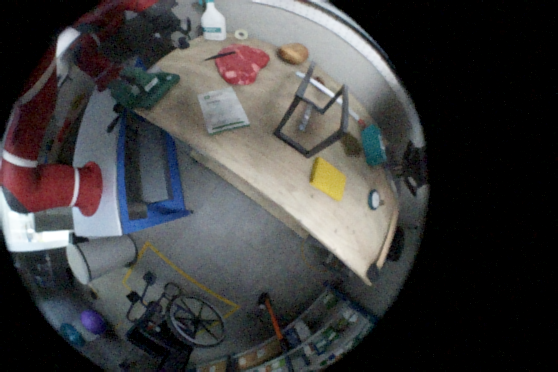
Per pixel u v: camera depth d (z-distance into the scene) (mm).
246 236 1091
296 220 251
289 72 290
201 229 1138
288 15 131
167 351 450
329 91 247
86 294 1149
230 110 276
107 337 711
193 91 306
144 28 418
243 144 271
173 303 761
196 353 858
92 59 228
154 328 476
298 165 253
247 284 1021
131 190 1261
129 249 1067
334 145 248
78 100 572
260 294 987
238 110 277
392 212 173
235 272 1052
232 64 291
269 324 891
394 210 161
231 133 277
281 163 258
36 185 103
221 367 568
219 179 1180
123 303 1087
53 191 170
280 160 259
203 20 245
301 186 247
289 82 284
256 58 288
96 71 310
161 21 143
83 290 1166
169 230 1165
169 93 314
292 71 290
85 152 378
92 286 1161
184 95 307
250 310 963
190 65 328
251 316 946
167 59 351
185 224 1158
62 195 205
